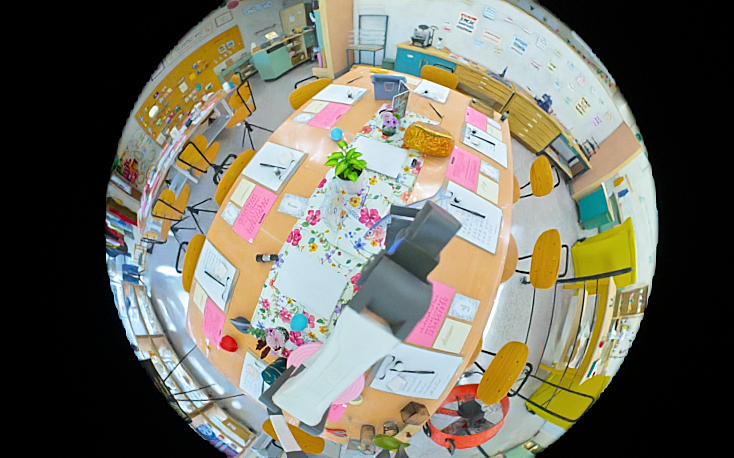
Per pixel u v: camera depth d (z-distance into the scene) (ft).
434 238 0.567
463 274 1.895
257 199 2.025
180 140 2.589
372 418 1.248
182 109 3.940
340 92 2.792
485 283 1.871
